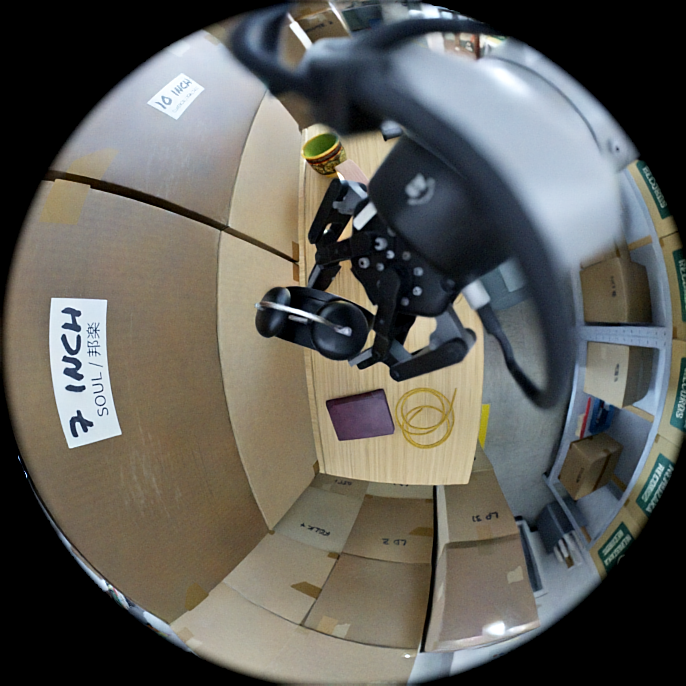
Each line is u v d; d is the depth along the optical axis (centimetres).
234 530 17.3
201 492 15.3
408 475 36.3
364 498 79.3
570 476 52.9
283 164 32.5
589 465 40.4
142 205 9.9
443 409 32.6
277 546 50.2
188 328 17.7
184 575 6.9
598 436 50.3
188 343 17.7
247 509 20.9
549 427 78.1
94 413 6.7
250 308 27.5
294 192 37.9
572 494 44.4
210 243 19.8
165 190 11.8
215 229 20.2
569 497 62.3
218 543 14.0
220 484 18.2
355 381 38.6
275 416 31.2
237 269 24.7
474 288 7.8
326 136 28.6
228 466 20.3
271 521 24.6
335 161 31.1
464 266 6.4
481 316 8.1
